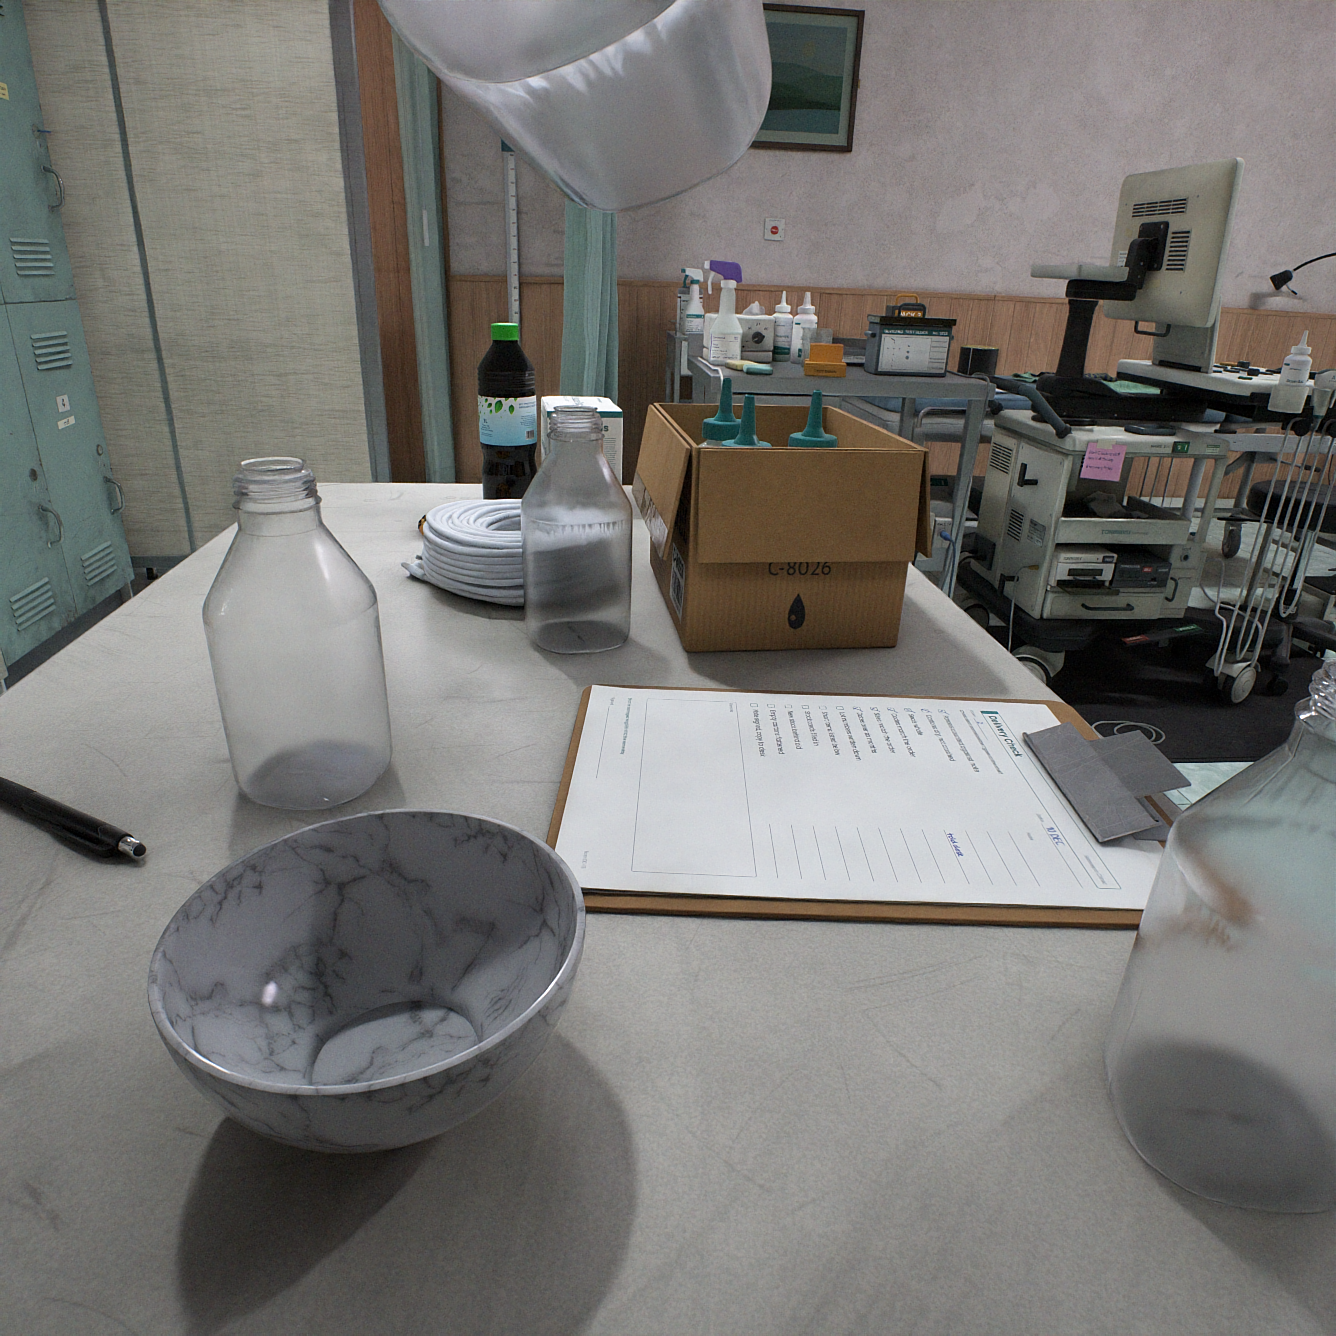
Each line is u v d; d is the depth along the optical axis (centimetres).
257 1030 29.2
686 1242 25.2
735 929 37.7
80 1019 31.8
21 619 215.9
